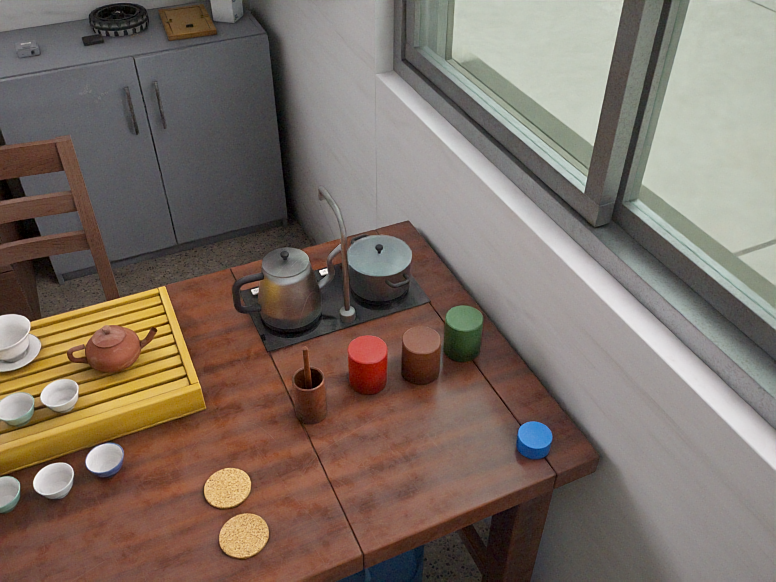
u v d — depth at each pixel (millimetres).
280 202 2961
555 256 1334
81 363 1433
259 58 2561
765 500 1014
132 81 2427
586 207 1309
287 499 1271
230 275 1719
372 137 2021
